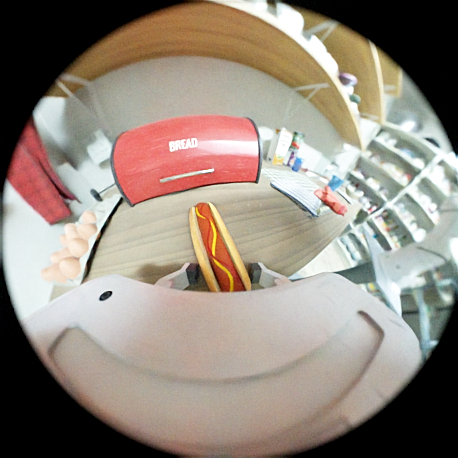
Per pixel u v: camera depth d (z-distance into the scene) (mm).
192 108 169
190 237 127
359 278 185
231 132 140
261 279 78
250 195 198
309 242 139
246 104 195
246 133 148
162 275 91
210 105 178
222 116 133
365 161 441
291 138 289
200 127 121
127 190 124
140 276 83
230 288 69
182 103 141
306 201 202
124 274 78
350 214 248
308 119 245
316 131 306
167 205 163
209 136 132
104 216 115
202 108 180
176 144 119
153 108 112
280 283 56
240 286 72
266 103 193
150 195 161
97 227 86
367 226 615
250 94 158
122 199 176
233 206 172
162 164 130
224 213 159
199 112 191
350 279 227
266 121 271
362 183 629
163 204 165
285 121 264
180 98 123
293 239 140
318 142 379
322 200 230
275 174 308
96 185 171
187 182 178
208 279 74
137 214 144
